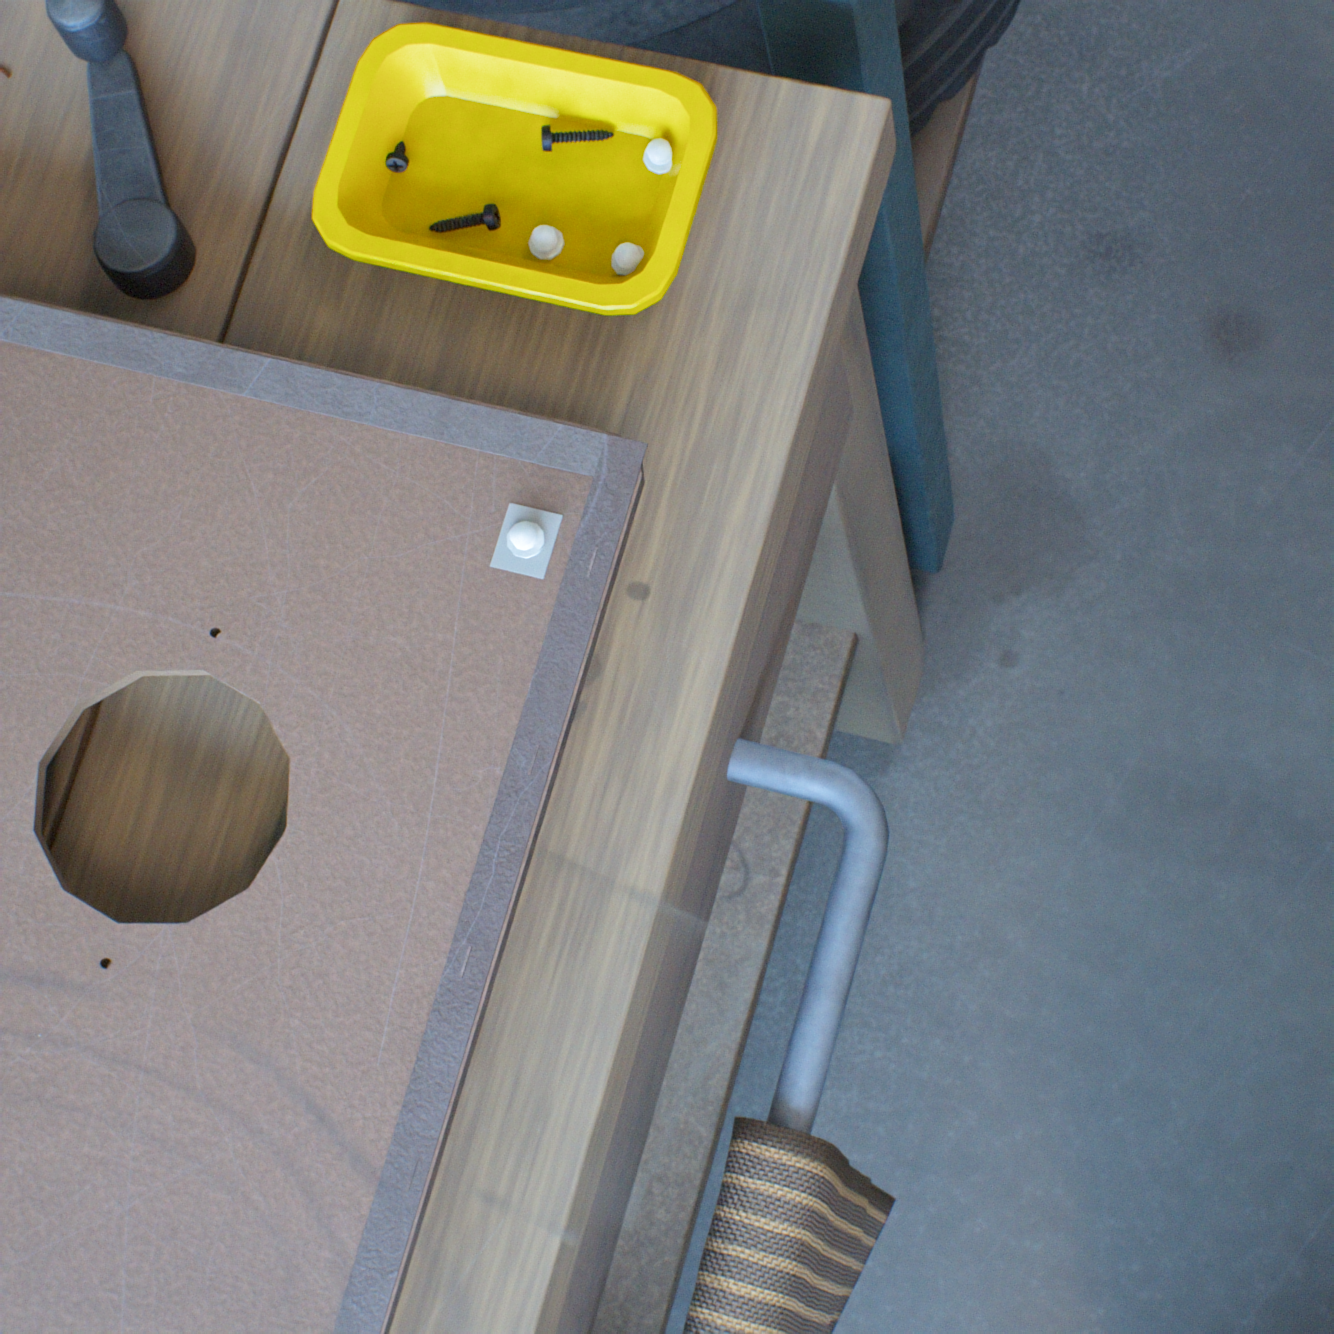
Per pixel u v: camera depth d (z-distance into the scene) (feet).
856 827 3.195
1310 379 5.686
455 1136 2.895
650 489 3.050
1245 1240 5.267
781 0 3.303
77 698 2.928
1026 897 5.493
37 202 3.248
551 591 2.883
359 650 2.897
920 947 5.497
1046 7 5.983
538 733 2.844
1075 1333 5.267
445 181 3.170
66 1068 2.825
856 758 5.614
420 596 2.903
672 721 2.978
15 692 2.940
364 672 2.890
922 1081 5.429
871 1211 3.845
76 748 3.068
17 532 2.987
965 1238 5.340
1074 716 5.574
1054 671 5.603
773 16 3.352
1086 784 5.535
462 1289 2.853
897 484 5.140
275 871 2.847
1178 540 5.638
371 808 2.850
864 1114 5.428
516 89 3.165
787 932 5.542
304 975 2.815
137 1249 2.766
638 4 4.620
